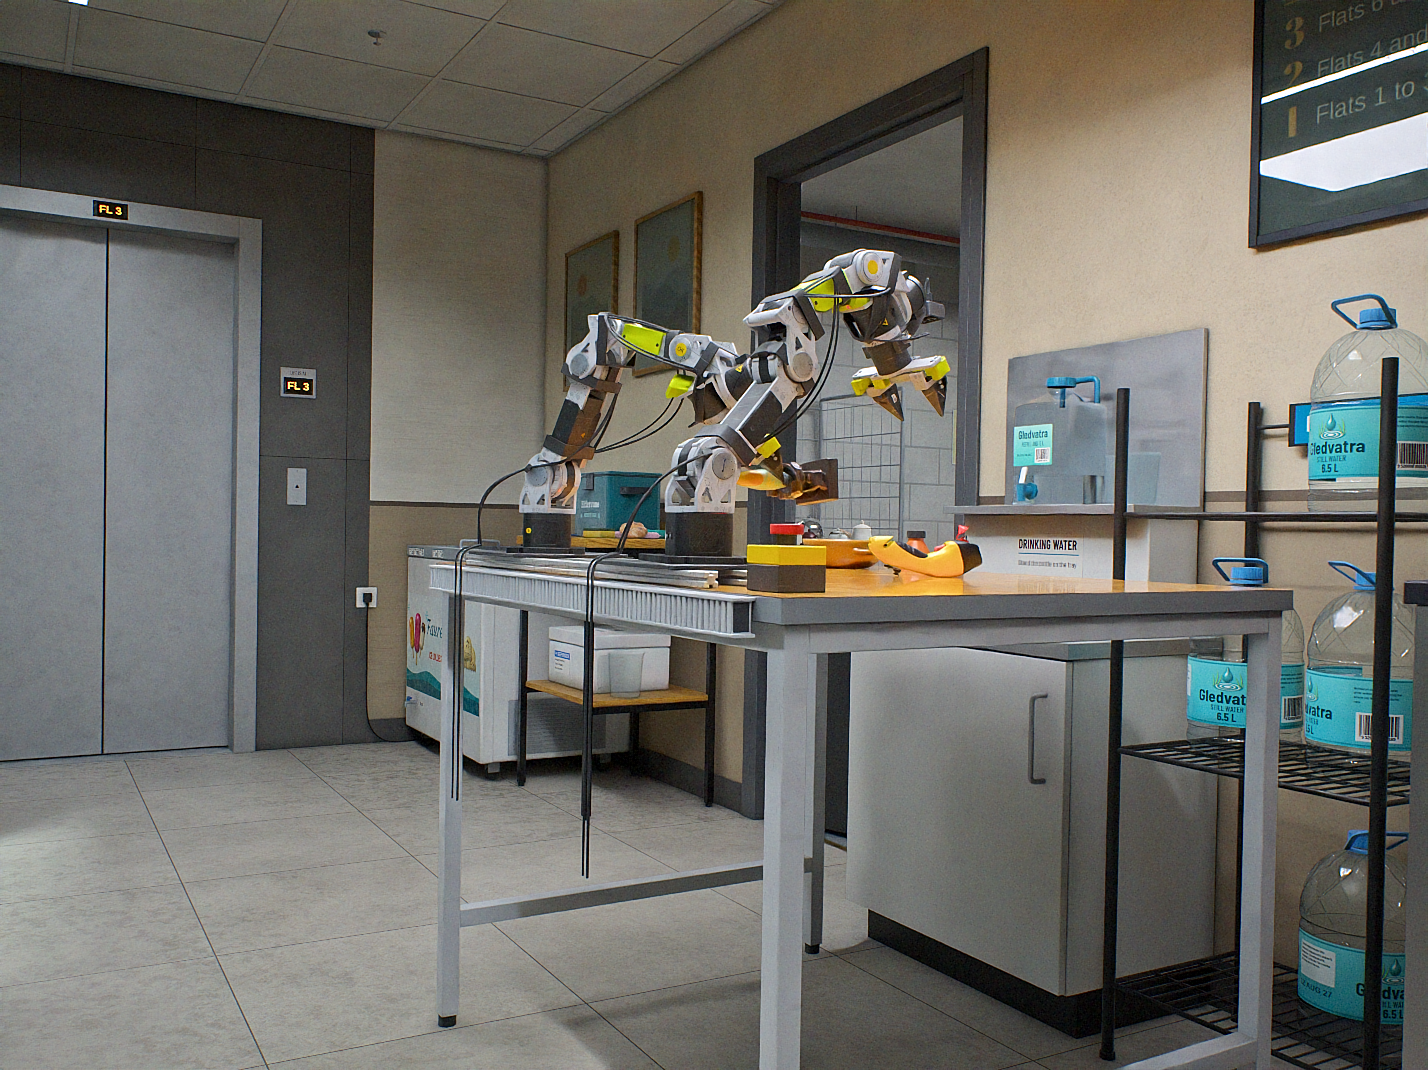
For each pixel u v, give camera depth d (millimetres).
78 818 3806
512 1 3880
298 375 5021
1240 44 2414
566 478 2051
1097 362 2705
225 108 4864
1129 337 2648
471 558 2168
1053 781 2252
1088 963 2272
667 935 2815
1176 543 2453
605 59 4355
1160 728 2354
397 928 2828
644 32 4111
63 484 4725
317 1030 2253
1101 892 2285
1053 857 2251
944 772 2515
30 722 4688
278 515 5001
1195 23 2507
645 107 4690
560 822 3870
